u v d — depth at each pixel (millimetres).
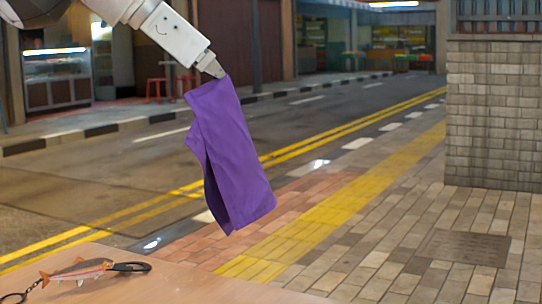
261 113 8115
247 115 7934
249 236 2824
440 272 2246
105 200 3582
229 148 673
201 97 649
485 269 2237
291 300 539
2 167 4803
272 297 548
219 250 2640
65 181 4166
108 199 3606
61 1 485
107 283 588
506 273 2178
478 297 1985
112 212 3302
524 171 3355
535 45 3153
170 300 546
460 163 3580
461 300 1978
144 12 604
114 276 608
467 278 2166
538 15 3180
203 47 626
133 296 556
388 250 2543
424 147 5073
